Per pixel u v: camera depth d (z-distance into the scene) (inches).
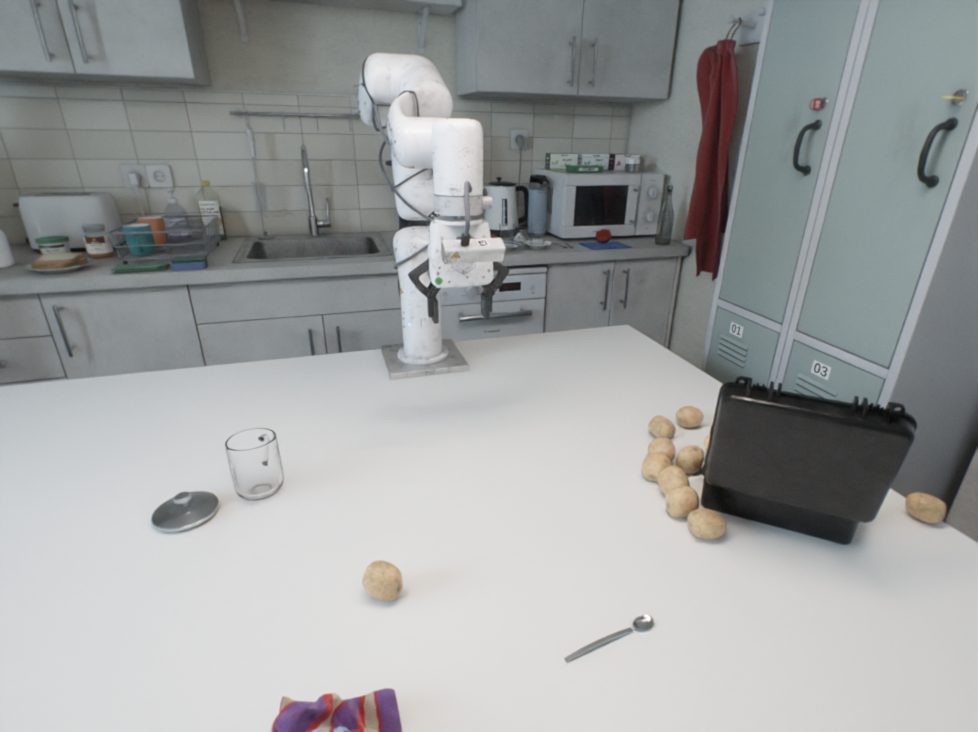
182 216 79.21
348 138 87.33
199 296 68.94
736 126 76.02
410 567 27.85
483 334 83.30
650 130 95.47
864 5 39.26
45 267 63.40
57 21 61.82
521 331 85.21
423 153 32.27
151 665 22.53
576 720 20.76
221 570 27.42
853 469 25.80
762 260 51.16
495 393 46.52
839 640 24.29
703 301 86.97
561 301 85.91
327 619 24.81
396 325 78.78
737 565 28.42
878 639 24.38
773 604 26.09
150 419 41.31
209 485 33.87
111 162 78.79
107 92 75.54
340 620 24.77
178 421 41.11
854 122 40.97
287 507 32.06
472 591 26.48
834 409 25.17
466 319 78.82
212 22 76.37
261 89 81.26
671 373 51.13
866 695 21.91
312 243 87.54
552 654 23.36
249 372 49.54
